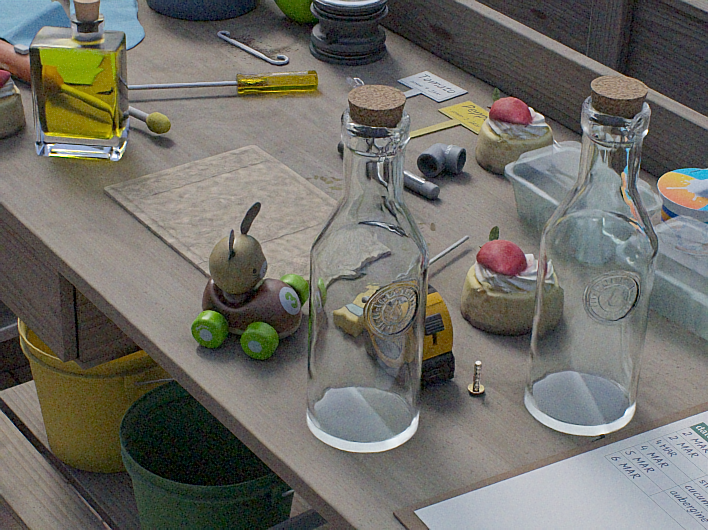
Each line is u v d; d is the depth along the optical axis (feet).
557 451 4.220
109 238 5.072
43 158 5.513
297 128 5.773
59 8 6.407
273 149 5.627
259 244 4.553
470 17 6.114
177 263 4.957
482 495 4.030
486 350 4.609
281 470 4.173
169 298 4.786
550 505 4.006
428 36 6.357
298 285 4.667
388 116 3.801
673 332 4.722
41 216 5.175
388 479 4.097
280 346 4.591
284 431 4.253
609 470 4.133
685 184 5.128
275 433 4.245
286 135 5.723
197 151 5.595
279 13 6.670
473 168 5.557
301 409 4.339
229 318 4.564
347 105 5.948
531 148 5.471
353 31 6.211
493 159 5.512
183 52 6.303
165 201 5.257
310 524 5.992
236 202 5.264
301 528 5.969
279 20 6.607
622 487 4.076
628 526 3.948
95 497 6.880
